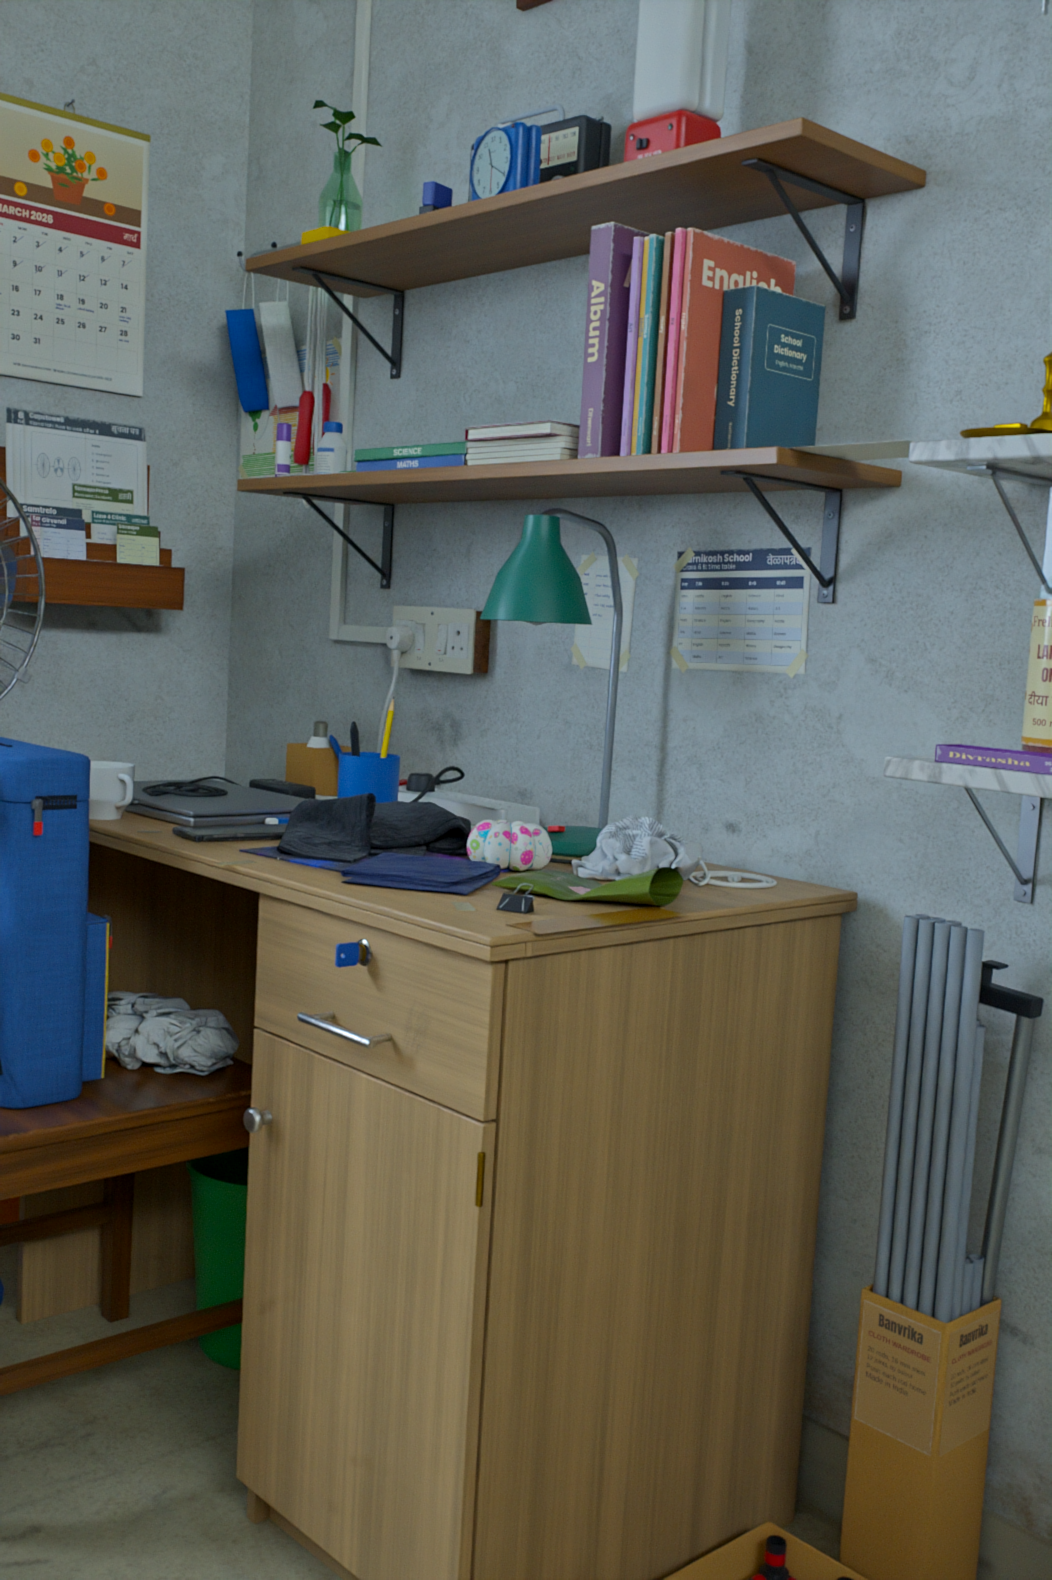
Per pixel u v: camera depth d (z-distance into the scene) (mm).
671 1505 1637
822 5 1753
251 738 2681
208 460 2657
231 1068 1935
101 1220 2175
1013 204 1585
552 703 2115
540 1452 1488
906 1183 1572
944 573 1656
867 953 1742
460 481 1928
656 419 1687
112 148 2467
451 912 1462
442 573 2283
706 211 1801
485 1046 1385
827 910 1689
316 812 1819
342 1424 1567
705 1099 1597
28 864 1700
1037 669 1497
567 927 1417
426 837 1790
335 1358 1573
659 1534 1628
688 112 1727
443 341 2267
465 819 1879
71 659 2528
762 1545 1684
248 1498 1739
